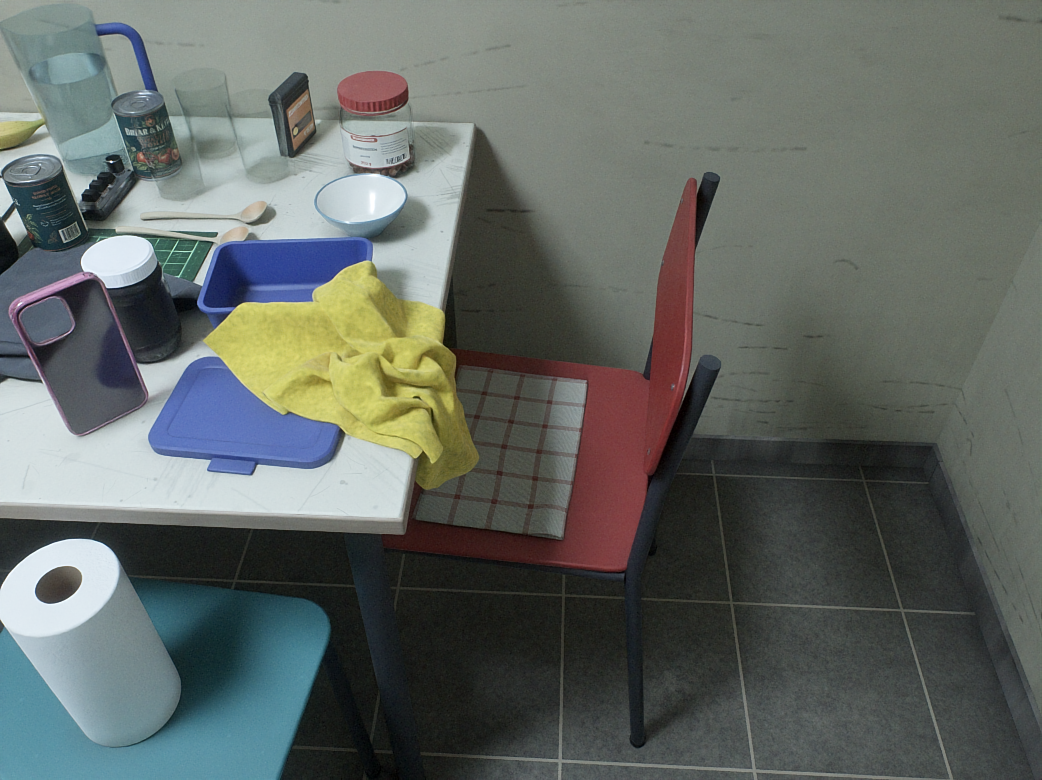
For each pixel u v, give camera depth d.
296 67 1.318
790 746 1.410
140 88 1.354
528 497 1.192
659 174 1.408
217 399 0.907
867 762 1.391
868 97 1.303
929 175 1.384
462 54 1.291
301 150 1.292
